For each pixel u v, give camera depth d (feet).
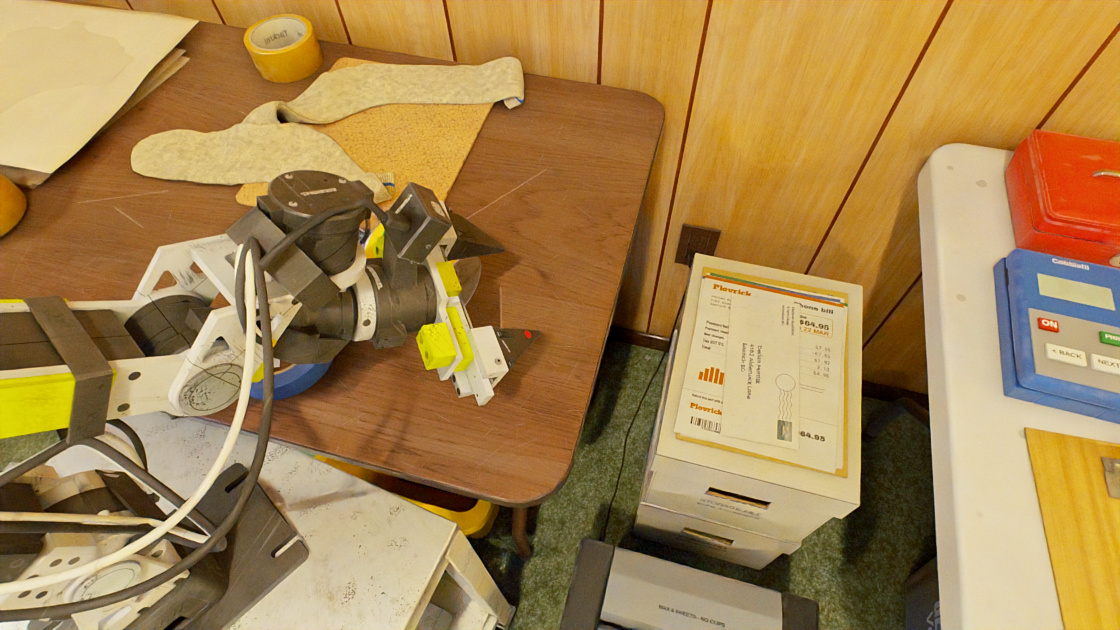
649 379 4.779
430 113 2.821
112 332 1.203
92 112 2.781
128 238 2.460
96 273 2.367
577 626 2.670
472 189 2.579
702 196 3.460
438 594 3.306
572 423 2.008
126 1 3.398
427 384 2.092
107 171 2.667
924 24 2.403
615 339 4.943
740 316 3.125
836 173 3.092
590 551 2.837
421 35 3.066
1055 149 2.325
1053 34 2.312
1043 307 2.063
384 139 2.731
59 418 1.086
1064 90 2.469
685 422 2.824
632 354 4.900
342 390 2.084
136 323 1.292
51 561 1.262
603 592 2.749
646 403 4.670
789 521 3.088
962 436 1.966
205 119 2.841
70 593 1.358
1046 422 1.988
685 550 4.093
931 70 2.543
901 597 3.921
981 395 2.042
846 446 2.759
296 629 1.795
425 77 2.923
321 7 3.086
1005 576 1.741
